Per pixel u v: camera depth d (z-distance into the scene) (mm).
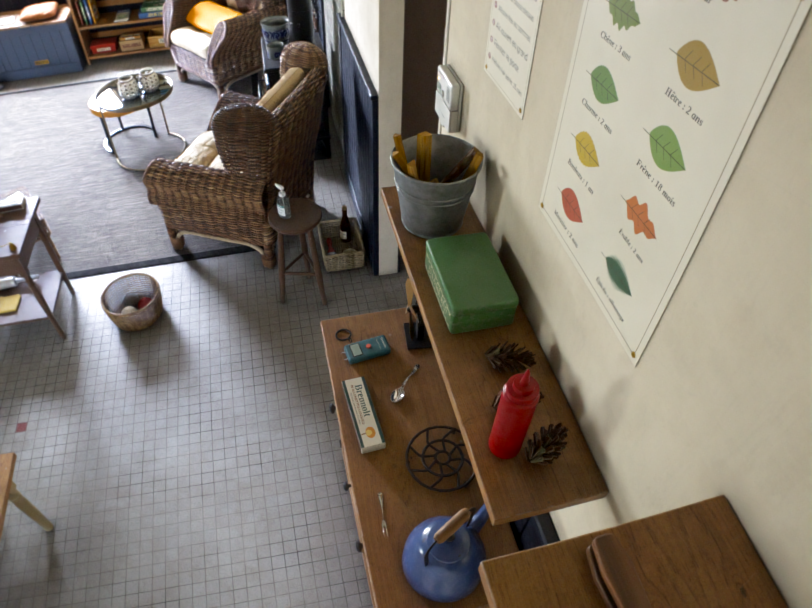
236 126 2385
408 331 1726
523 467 931
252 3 4178
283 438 2436
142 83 3536
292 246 3239
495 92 1119
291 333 2821
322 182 3649
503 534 1327
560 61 845
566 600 547
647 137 670
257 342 2777
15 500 1893
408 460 1433
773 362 530
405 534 1323
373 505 1369
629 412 816
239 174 2605
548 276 1024
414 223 1270
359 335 1718
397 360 1661
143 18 4686
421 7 2439
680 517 606
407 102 2777
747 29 489
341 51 3076
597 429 922
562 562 573
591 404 931
